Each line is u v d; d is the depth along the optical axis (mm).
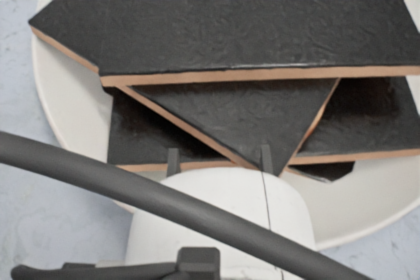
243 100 222
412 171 228
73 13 274
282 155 202
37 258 284
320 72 222
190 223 60
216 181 148
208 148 235
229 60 223
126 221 288
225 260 122
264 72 223
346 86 248
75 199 300
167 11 248
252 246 59
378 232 261
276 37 229
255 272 106
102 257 279
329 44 224
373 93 243
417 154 228
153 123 248
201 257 103
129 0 257
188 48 230
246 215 135
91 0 279
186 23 241
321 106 216
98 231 287
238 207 138
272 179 153
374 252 255
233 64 221
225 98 224
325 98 218
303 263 58
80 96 288
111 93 301
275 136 208
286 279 107
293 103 218
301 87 224
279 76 226
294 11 240
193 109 222
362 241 260
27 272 114
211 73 225
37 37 285
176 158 182
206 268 100
